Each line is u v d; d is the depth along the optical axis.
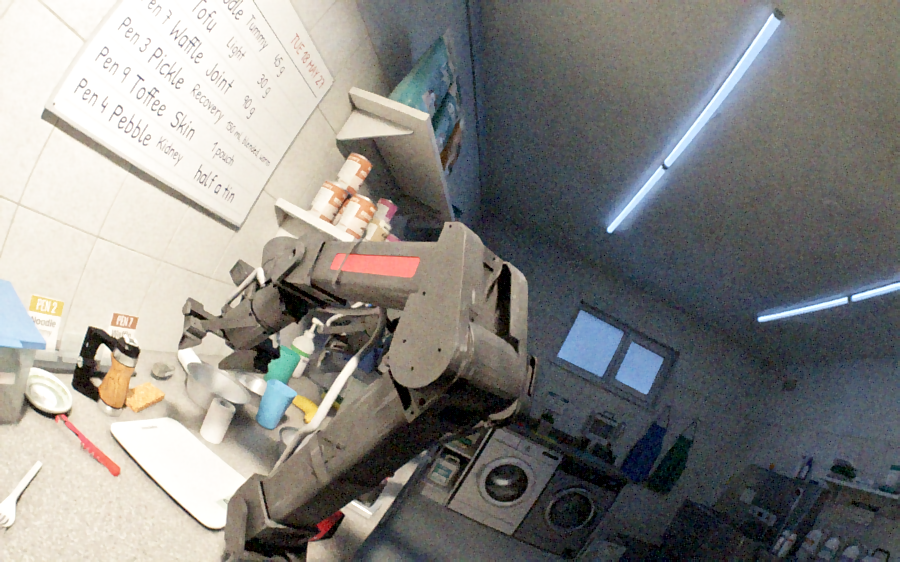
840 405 2.153
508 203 3.854
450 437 0.698
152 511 0.373
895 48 0.501
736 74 1.127
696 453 3.596
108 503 0.324
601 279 4.085
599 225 3.209
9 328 0.276
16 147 0.352
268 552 0.351
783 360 3.288
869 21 0.523
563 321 4.050
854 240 1.330
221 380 0.876
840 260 1.532
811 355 2.735
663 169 1.981
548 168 2.808
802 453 2.368
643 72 1.487
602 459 3.671
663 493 3.556
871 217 1.124
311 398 1.285
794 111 1.085
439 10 1.339
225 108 0.741
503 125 2.580
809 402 2.630
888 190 0.931
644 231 2.846
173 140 0.656
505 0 1.516
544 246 4.211
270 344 0.608
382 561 1.960
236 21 0.634
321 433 0.329
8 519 0.172
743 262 2.320
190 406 0.727
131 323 0.661
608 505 3.062
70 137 0.447
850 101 0.822
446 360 0.262
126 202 0.626
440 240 0.315
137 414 0.559
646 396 3.871
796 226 1.631
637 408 3.791
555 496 3.105
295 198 1.180
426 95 1.207
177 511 0.409
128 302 0.725
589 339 4.107
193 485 0.467
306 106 0.985
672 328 3.902
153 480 0.434
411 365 0.278
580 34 1.492
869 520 1.156
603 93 1.774
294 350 1.397
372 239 1.324
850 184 1.111
